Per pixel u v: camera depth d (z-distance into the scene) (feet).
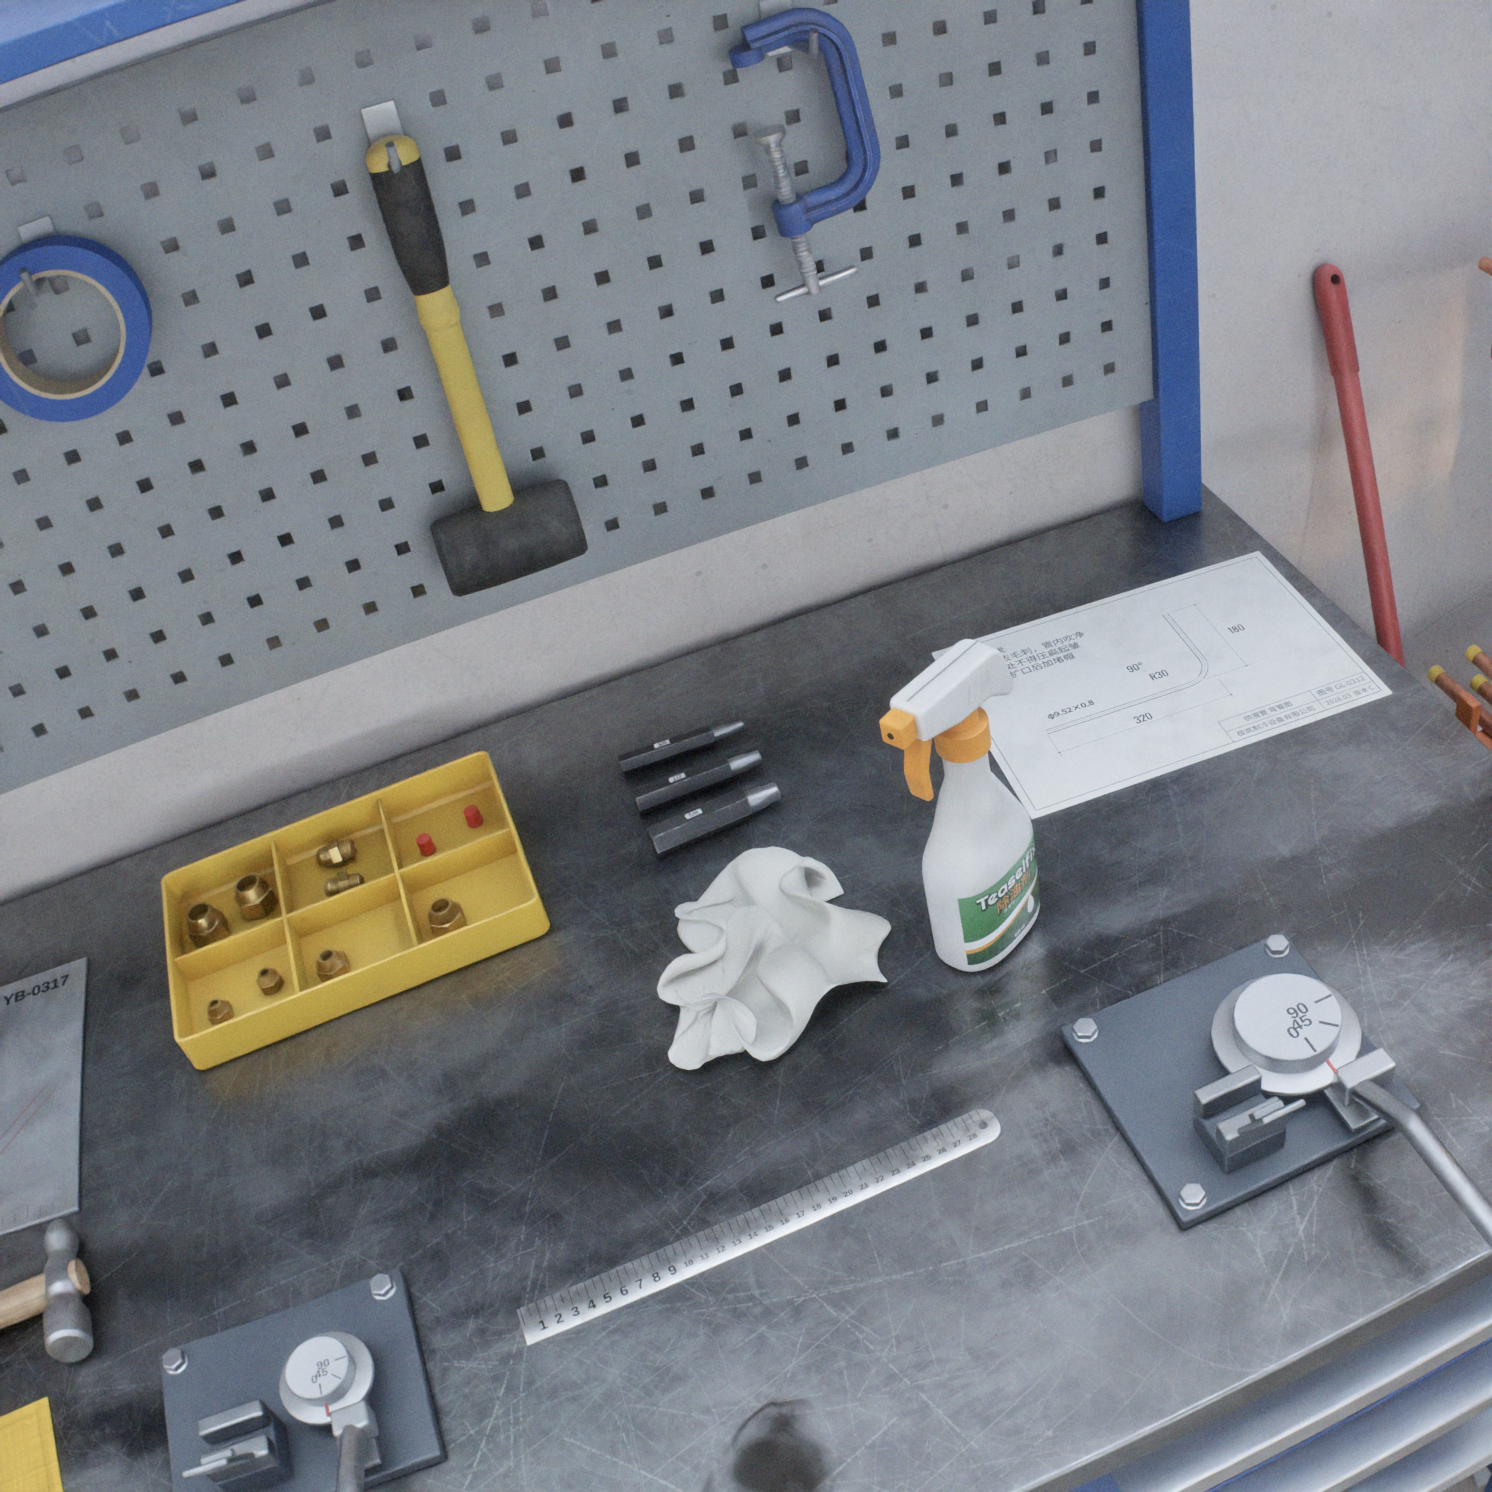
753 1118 3.014
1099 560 4.310
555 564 3.465
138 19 2.067
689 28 3.088
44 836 3.702
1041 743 3.759
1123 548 4.342
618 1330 2.678
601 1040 3.196
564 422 3.512
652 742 3.909
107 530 3.166
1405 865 3.345
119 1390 2.615
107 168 2.735
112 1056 3.260
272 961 3.431
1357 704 3.752
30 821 3.660
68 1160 3.028
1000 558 4.363
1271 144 4.051
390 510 3.449
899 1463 2.447
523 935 3.404
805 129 3.332
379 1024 3.278
